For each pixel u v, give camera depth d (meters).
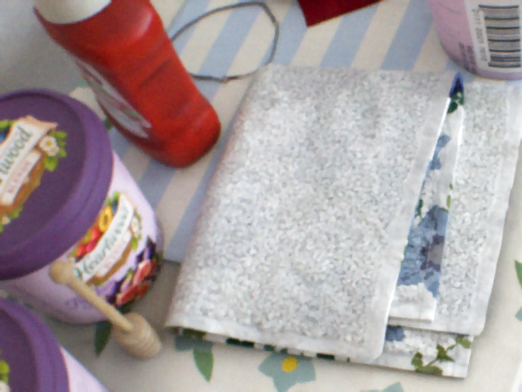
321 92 0.554
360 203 0.515
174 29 0.613
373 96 0.549
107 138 0.446
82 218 0.424
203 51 0.600
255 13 0.613
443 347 0.484
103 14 0.438
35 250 0.415
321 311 0.488
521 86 0.551
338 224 0.510
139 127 0.517
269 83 0.559
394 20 0.597
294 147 0.537
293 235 0.509
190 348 0.503
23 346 0.390
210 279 0.495
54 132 0.441
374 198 0.516
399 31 0.592
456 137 0.533
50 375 0.385
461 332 0.482
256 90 0.557
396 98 0.547
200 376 0.495
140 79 0.471
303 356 0.495
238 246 0.505
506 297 0.500
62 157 0.433
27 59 0.680
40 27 0.683
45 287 0.450
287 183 0.526
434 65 0.576
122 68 0.456
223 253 0.501
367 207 0.513
